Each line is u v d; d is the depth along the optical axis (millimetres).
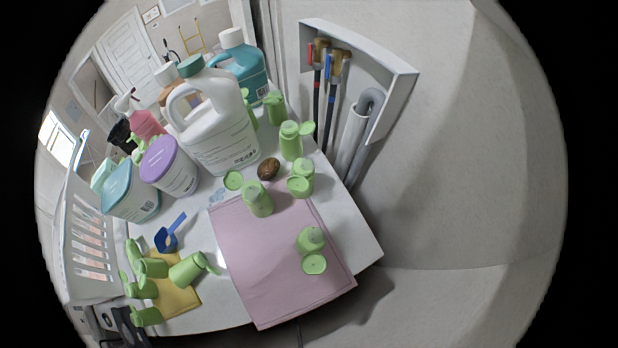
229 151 334
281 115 428
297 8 327
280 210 367
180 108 302
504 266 101
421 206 318
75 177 162
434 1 67
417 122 244
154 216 362
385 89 271
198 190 392
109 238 295
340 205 372
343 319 373
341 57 290
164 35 1274
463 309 122
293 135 341
